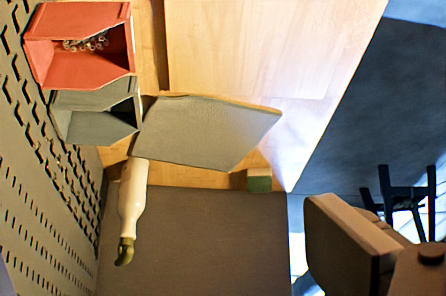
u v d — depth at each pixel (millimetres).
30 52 496
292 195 3516
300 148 983
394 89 2279
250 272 1048
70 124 707
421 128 2625
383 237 70
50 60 580
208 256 1062
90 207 928
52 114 614
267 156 1016
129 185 979
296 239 4568
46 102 592
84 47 578
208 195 1163
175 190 1160
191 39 663
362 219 80
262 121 879
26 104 522
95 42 577
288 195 3515
